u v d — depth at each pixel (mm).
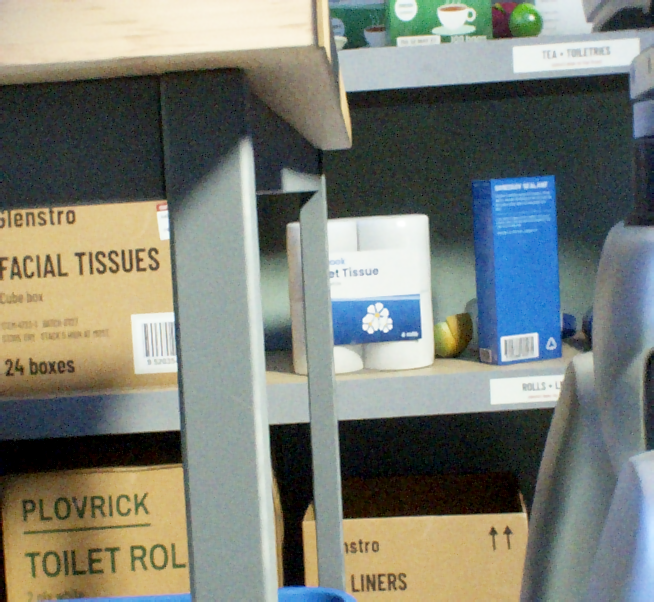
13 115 448
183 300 445
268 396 1736
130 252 1776
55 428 1747
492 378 1726
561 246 2123
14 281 1790
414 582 1816
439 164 2118
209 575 452
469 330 1879
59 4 409
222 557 452
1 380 1803
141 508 1805
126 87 446
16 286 1790
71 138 448
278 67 450
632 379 464
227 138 441
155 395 1740
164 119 441
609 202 2116
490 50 1694
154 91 446
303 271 1356
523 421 2146
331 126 894
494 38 1925
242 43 409
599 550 423
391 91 2091
